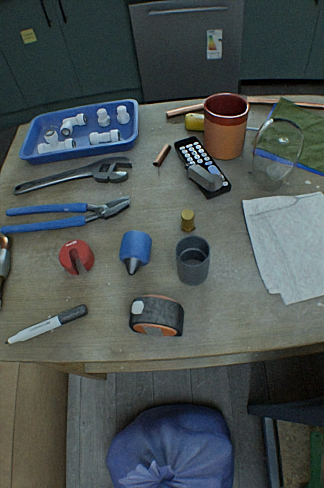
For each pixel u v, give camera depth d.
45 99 1.744
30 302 0.431
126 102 0.626
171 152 0.569
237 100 0.492
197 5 1.209
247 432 0.879
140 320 0.336
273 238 0.436
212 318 0.393
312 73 1.628
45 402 0.825
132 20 1.267
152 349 0.379
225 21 1.280
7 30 1.315
